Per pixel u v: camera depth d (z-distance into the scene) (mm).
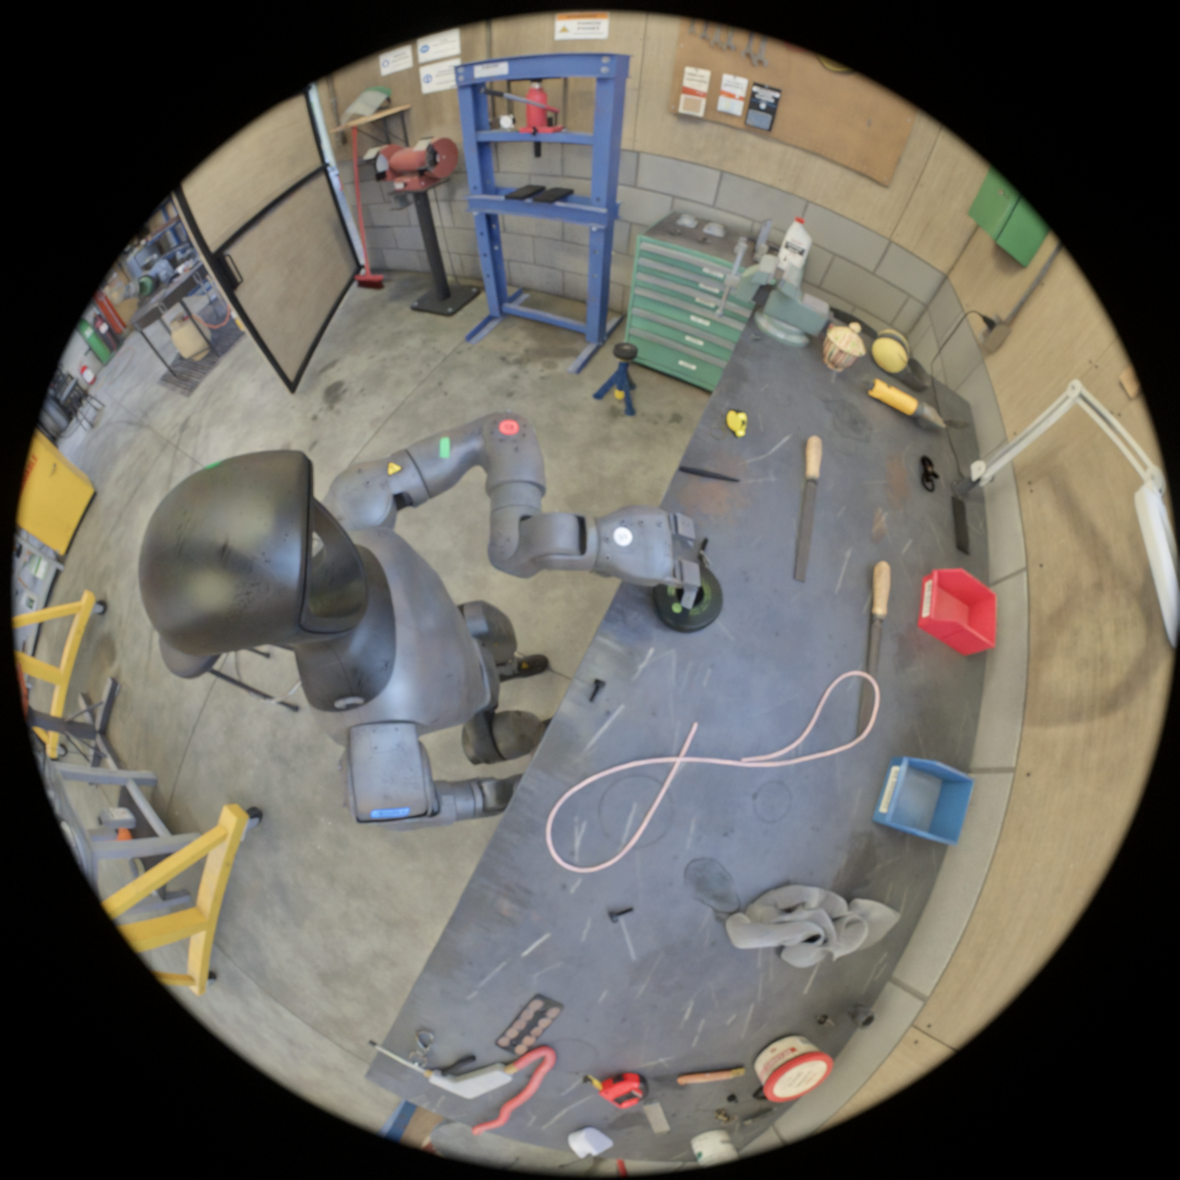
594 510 1646
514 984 389
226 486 146
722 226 1295
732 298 1350
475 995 378
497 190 1344
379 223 1921
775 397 731
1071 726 319
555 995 386
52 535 1216
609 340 2022
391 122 1137
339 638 280
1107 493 321
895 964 384
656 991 391
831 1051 326
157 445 1760
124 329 2259
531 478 422
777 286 725
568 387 1878
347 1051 803
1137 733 179
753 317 830
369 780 279
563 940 417
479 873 443
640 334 1694
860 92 472
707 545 609
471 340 1990
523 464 422
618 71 644
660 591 553
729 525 622
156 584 129
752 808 484
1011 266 563
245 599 150
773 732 519
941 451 729
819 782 496
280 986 884
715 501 636
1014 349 614
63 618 1292
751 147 975
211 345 1908
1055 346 441
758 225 1313
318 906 1065
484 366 1920
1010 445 519
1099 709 272
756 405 718
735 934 403
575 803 481
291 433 1758
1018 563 553
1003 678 510
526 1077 324
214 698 1293
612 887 445
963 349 891
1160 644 170
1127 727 204
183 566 132
